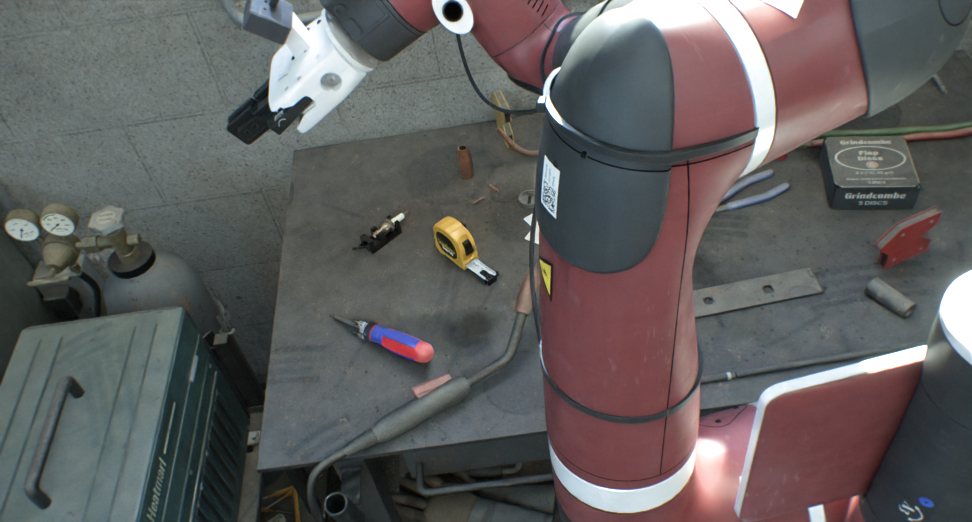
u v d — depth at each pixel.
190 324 1.347
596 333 0.451
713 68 0.365
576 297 0.445
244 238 1.789
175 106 1.533
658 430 0.506
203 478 1.306
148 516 1.107
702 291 1.225
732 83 0.367
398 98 1.558
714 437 0.654
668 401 0.489
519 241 1.351
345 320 1.262
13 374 1.273
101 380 1.243
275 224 1.768
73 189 1.656
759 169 1.396
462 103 1.578
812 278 1.216
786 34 0.374
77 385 1.215
